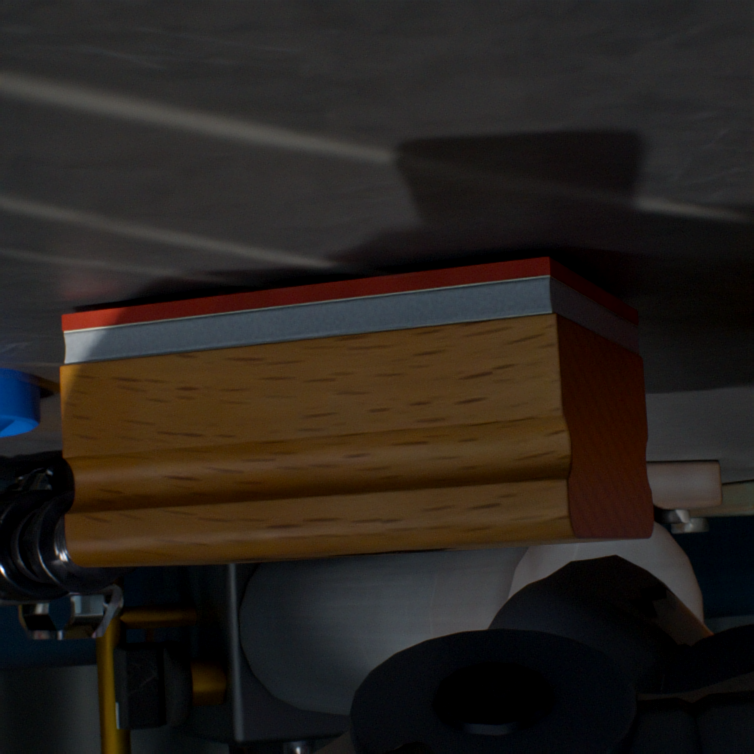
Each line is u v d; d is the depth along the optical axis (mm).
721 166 121
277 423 155
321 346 154
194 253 143
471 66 94
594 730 88
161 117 101
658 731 89
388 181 121
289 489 155
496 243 146
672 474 480
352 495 152
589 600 122
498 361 148
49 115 99
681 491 481
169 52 89
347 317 154
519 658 96
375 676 95
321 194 124
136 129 103
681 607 125
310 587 560
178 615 642
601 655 95
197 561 161
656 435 381
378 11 84
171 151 109
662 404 306
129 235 134
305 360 154
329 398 153
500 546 169
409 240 143
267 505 154
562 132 110
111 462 162
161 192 120
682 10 86
